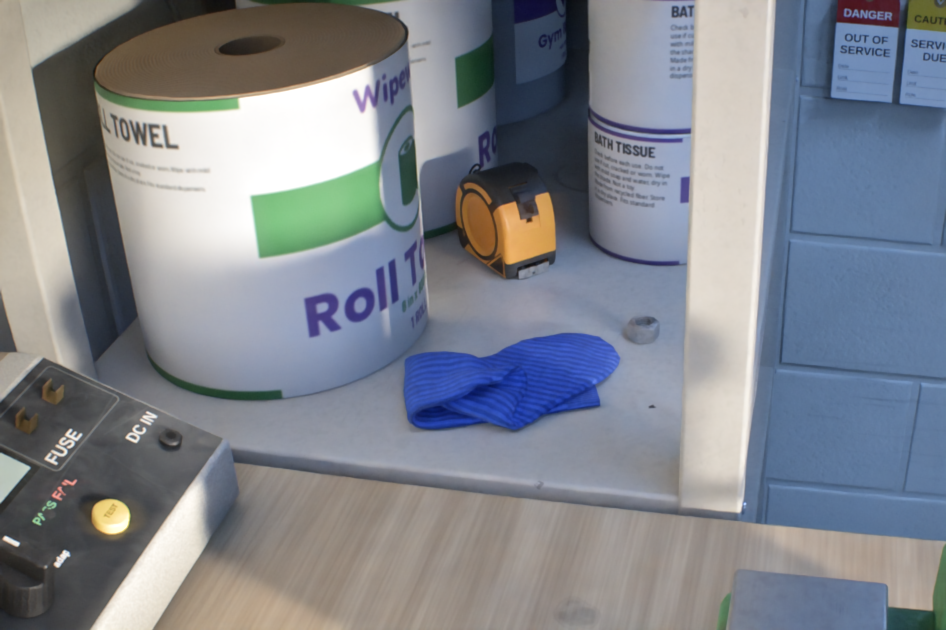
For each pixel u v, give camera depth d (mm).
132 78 687
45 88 738
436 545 639
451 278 893
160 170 677
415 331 812
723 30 531
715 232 584
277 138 670
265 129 665
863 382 1711
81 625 517
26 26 706
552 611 597
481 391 734
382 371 785
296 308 728
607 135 872
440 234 952
